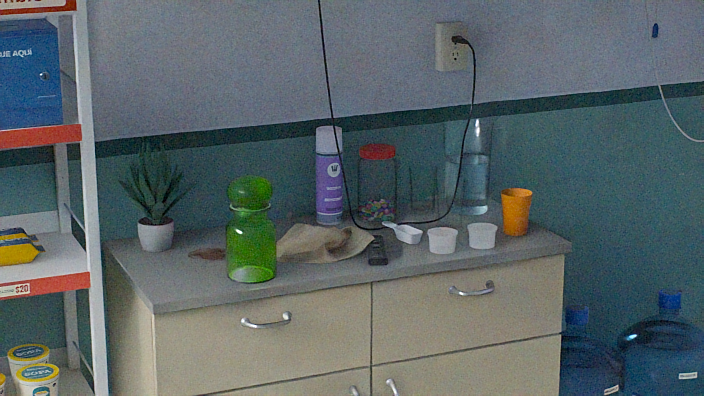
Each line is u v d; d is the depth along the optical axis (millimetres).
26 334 3230
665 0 3690
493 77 3545
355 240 3182
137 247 3195
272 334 2996
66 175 3136
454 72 3496
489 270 3175
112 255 3152
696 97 3815
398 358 3140
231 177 3330
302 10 3290
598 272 3839
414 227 3336
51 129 2788
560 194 3721
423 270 3081
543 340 3288
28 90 2776
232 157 3318
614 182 3780
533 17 3545
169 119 3230
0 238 2998
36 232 3166
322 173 3322
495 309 3210
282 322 2949
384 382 3142
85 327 3283
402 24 3403
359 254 3143
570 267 3797
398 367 3146
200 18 3195
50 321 3244
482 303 3191
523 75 3578
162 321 2885
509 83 3568
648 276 3911
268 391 3029
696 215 3922
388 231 3306
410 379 3167
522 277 3216
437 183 3561
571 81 3641
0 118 2772
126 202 3242
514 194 3306
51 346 3262
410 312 3120
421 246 3197
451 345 3188
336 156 3311
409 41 3423
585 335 3878
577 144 3700
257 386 3021
